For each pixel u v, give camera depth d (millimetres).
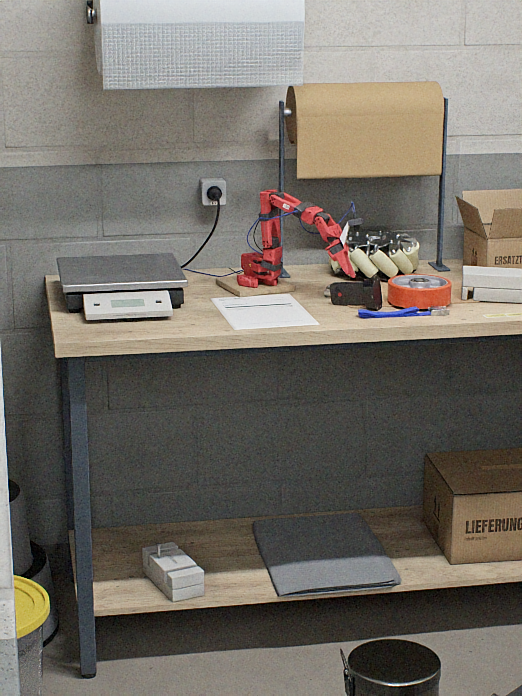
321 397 4097
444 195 3866
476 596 3983
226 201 3878
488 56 3890
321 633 3777
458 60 3879
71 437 3354
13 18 3638
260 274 3664
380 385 4118
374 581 3655
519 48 3902
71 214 3813
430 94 3733
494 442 4237
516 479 3817
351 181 3925
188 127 3803
